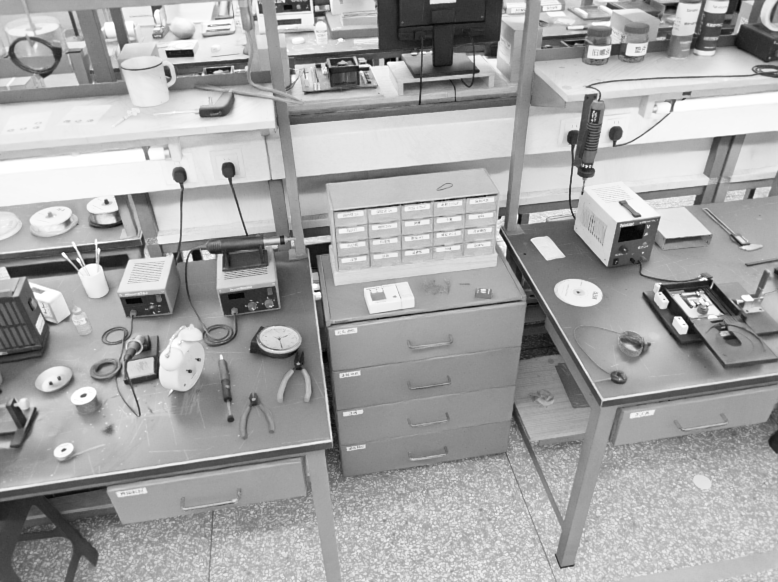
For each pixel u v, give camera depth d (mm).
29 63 1602
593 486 1657
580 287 1736
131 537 1997
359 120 1812
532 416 2120
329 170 1802
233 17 4086
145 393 1458
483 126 1803
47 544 1984
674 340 1563
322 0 4300
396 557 1924
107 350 1578
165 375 1392
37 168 1433
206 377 1495
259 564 1916
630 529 1982
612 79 1575
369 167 1817
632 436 1535
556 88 1556
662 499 2064
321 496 1485
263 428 1368
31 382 1494
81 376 1507
